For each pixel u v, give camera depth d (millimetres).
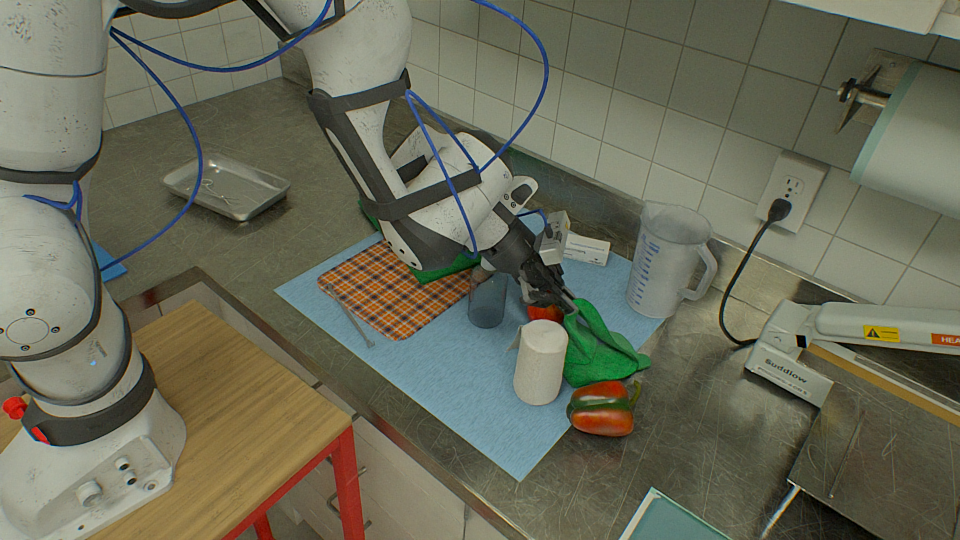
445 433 846
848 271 980
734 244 1071
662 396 921
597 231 1249
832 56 860
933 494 738
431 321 1016
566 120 1207
